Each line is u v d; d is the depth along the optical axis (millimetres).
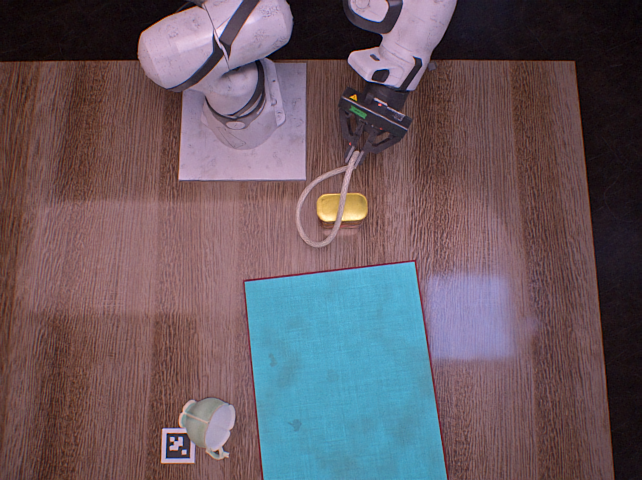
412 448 1104
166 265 1174
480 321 1157
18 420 1111
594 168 2034
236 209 1198
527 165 1222
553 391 1131
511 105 1249
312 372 1131
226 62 878
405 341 1144
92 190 1204
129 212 1195
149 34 848
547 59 2116
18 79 1252
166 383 1128
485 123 1240
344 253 1182
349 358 1137
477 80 1260
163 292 1163
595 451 1109
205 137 1217
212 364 1136
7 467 1094
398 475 1094
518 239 1190
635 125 2068
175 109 1241
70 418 1113
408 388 1126
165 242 1183
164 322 1151
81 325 1148
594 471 1101
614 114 2075
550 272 1177
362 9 893
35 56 2102
